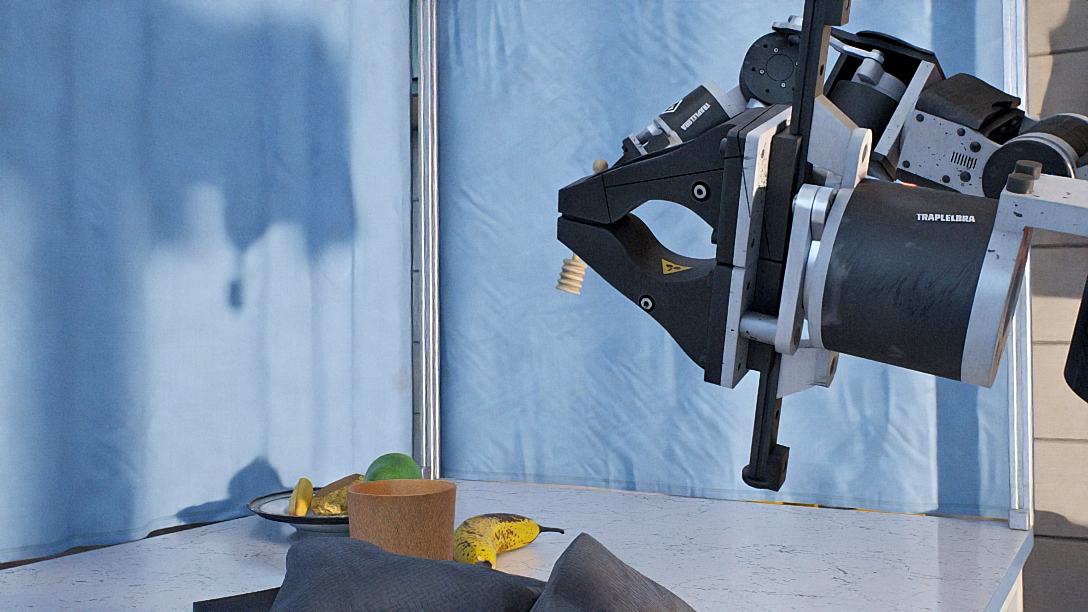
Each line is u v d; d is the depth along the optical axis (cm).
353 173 134.6
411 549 73.9
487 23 140.6
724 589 81.6
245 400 115.6
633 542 99.5
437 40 143.5
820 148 32.8
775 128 32.9
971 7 112.3
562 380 136.0
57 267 96.8
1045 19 154.4
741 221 32.9
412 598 49.2
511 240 138.9
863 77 77.4
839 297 31.6
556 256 136.7
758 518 111.2
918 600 77.9
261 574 87.9
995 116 73.4
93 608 77.6
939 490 112.8
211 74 113.0
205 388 112.1
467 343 141.2
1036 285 154.6
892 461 114.3
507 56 139.5
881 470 115.0
